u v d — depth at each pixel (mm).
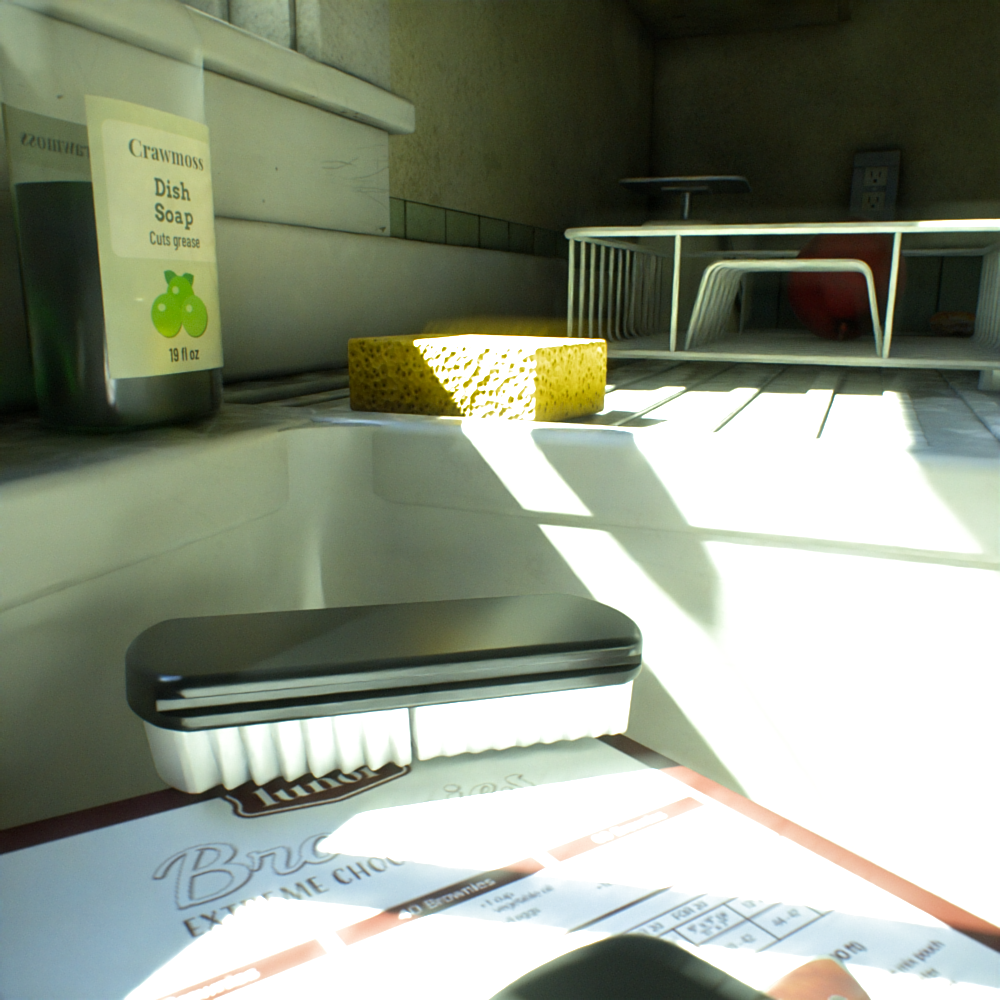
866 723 362
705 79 1580
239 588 380
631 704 398
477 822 240
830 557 354
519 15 1008
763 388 641
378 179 725
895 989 182
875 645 355
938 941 198
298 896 205
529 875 217
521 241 1078
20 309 416
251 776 255
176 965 181
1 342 409
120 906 199
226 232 543
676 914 204
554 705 280
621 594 388
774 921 203
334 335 663
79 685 304
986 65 1428
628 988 95
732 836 238
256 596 392
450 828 236
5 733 279
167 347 378
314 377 616
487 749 284
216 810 241
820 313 850
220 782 252
